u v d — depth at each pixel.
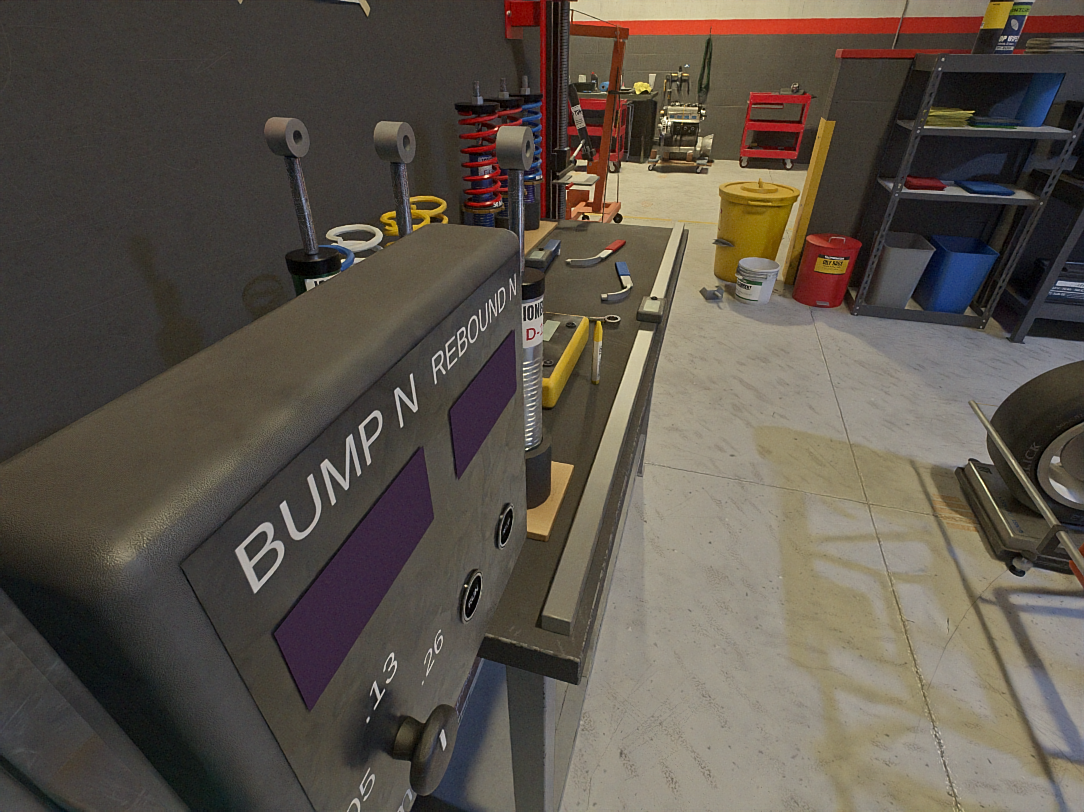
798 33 6.911
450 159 1.379
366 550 0.182
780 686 1.355
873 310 3.215
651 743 1.243
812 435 2.241
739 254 3.584
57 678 0.135
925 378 2.633
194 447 0.128
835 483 1.992
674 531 1.791
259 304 0.846
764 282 3.289
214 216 0.744
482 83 1.490
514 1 1.563
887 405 2.432
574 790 1.163
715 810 1.133
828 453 2.140
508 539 0.352
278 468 0.136
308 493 0.148
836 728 1.271
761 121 7.358
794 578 1.632
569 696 1.144
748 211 3.411
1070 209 3.048
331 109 0.933
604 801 1.146
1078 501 1.624
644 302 1.015
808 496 1.933
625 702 1.321
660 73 7.560
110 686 0.126
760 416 2.356
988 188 2.850
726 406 2.422
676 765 1.204
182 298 0.717
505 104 1.211
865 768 1.200
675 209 5.435
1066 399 1.501
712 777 1.185
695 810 1.133
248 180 0.789
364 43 0.989
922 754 1.224
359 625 0.185
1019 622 1.508
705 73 7.413
